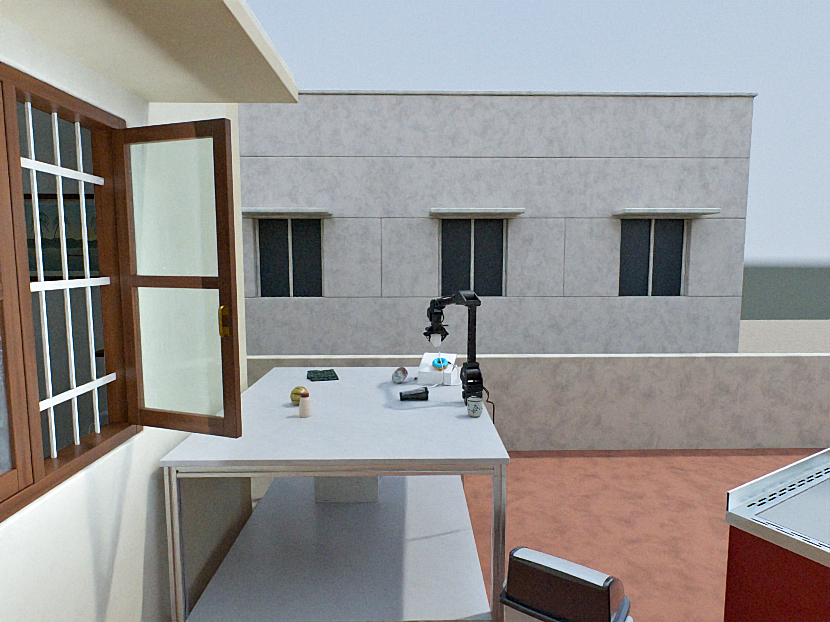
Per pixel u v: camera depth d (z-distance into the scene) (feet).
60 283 5.052
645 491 11.852
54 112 4.991
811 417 14.435
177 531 6.397
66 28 4.241
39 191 8.925
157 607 6.470
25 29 4.260
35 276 9.001
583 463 13.450
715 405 14.340
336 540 8.412
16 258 4.228
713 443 14.450
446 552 8.070
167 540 6.741
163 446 6.639
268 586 7.243
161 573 6.576
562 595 5.340
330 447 6.686
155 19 4.080
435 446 6.719
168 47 4.627
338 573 7.538
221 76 5.375
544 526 10.323
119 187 5.653
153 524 6.376
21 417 4.279
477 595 7.048
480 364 14.079
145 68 5.145
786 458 13.773
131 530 5.872
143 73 5.287
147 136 5.467
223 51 4.718
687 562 9.109
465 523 8.943
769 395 14.344
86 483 5.058
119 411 6.035
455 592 7.111
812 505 5.332
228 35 4.377
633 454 14.056
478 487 12.062
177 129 5.335
